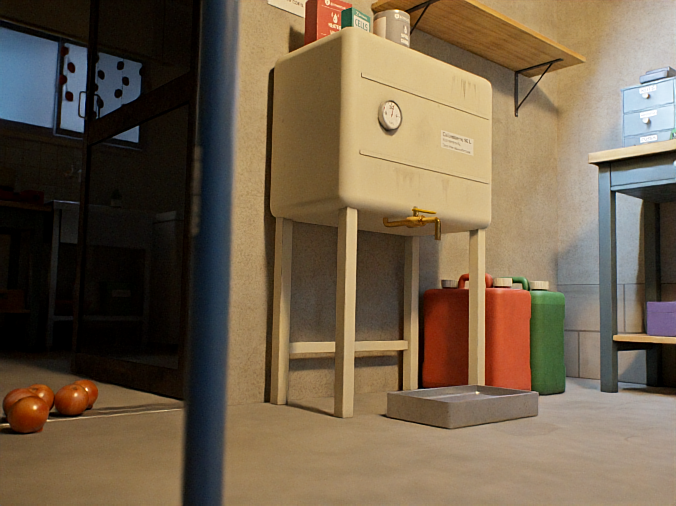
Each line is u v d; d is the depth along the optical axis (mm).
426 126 1860
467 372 2117
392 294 2255
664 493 1010
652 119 2474
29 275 3995
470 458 1222
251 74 1915
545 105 2949
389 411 1659
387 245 2250
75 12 4313
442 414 1533
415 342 2219
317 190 1738
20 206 3560
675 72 2505
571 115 2956
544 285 2275
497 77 2718
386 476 1075
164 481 1014
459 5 2207
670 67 2477
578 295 2864
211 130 556
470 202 1975
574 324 2869
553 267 2930
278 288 1873
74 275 4230
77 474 1043
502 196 2702
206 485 533
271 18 1972
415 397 1599
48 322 3696
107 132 2429
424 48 2424
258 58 1934
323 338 2046
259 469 1103
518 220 2769
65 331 4173
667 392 2372
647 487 1043
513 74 2795
